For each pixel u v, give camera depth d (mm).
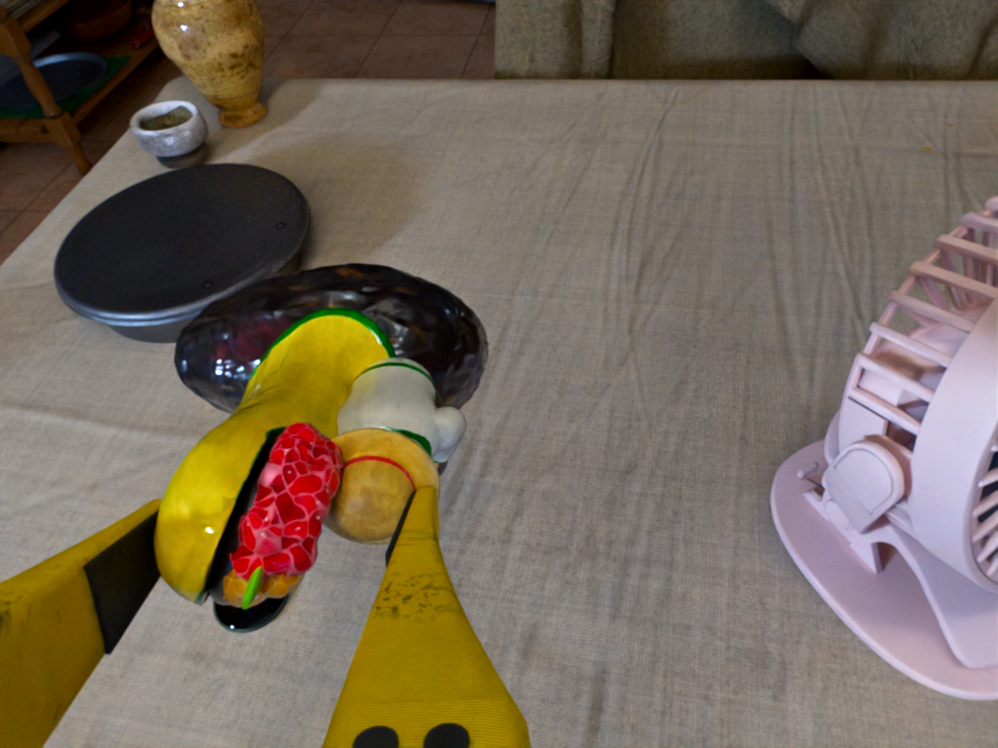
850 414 253
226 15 609
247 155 660
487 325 492
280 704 337
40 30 2415
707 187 576
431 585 104
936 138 597
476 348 217
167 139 610
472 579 370
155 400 469
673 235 540
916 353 247
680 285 503
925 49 749
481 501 401
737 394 437
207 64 625
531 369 462
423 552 115
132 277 492
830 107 639
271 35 2683
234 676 347
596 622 351
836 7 720
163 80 2503
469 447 425
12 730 102
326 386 178
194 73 637
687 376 449
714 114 646
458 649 87
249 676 346
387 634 91
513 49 756
